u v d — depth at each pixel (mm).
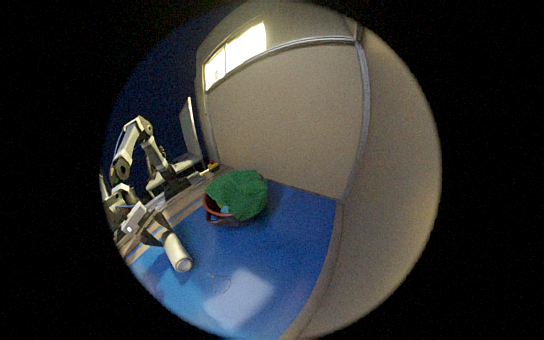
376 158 138
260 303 92
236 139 540
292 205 362
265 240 249
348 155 268
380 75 57
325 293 93
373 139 154
